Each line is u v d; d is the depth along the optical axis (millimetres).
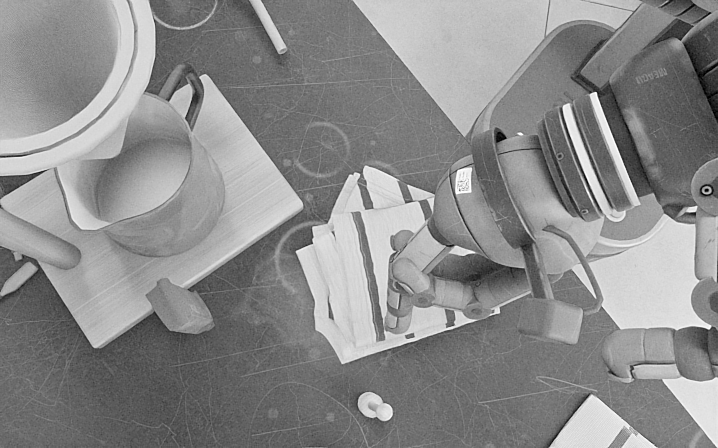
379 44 615
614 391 546
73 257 512
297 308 547
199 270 532
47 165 264
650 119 249
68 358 525
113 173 544
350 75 605
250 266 553
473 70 1639
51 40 337
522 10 1692
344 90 600
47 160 264
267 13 580
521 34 1674
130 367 526
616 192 262
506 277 337
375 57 611
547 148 271
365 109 597
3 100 331
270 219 546
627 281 1525
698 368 186
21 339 526
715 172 168
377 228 549
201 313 481
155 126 519
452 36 1660
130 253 532
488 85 1631
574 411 540
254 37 608
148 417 517
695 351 186
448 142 594
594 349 554
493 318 555
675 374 192
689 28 1061
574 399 542
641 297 1517
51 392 518
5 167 262
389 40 1645
